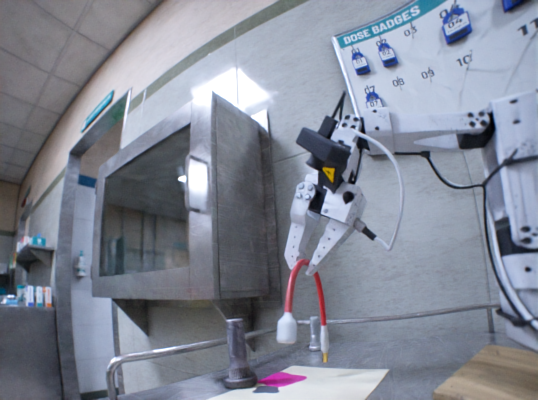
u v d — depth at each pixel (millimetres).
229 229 630
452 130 211
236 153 696
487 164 220
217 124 651
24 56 1778
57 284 1828
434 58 498
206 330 843
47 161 2675
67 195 1994
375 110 254
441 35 491
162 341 966
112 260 999
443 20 485
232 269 617
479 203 441
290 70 771
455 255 466
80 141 1895
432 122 221
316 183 291
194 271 601
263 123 799
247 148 740
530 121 179
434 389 204
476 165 448
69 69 1982
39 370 1594
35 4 1455
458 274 457
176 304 928
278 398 261
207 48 1046
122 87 1548
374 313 561
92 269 928
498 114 190
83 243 2207
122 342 1139
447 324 455
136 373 1056
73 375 1758
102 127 1773
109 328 2268
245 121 754
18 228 3613
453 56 474
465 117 204
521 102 184
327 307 629
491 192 216
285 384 305
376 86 590
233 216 648
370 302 570
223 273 592
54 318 1806
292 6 796
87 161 2320
